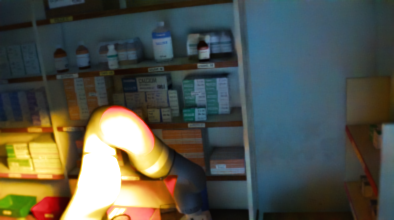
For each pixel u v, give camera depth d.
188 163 1.369
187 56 1.643
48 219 1.852
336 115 1.616
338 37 1.521
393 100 1.284
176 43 1.636
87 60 1.612
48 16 1.529
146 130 1.194
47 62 1.603
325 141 1.659
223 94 1.553
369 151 1.129
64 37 1.735
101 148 1.194
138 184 1.884
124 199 1.929
